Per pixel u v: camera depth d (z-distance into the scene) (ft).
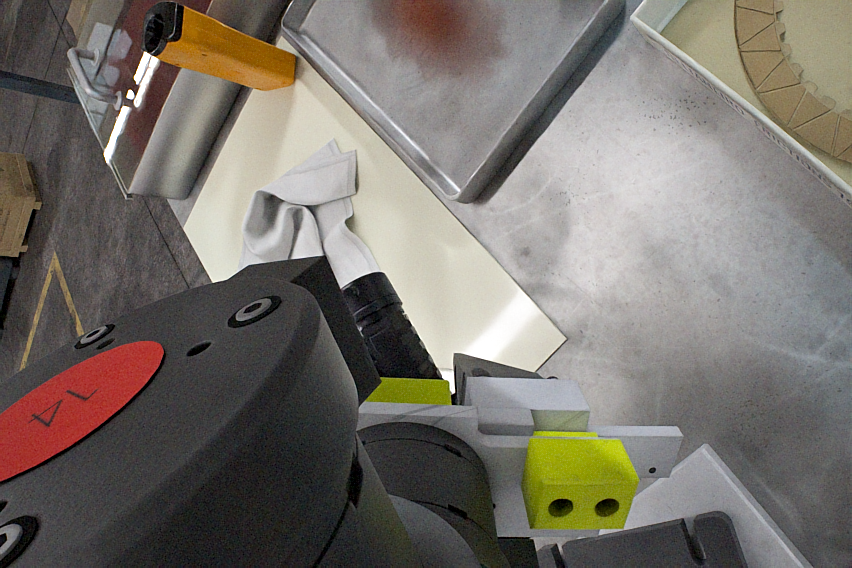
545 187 1.247
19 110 12.931
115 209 9.150
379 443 0.537
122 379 0.193
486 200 1.343
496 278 1.320
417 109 1.451
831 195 0.898
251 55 1.609
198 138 2.002
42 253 11.582
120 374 0.199
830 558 0.895
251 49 1.605
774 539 0.910
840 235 0.891
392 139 1.415
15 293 12.927
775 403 0.960
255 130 1.888
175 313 0.247
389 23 1.505
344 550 0.179
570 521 0.532
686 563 0.976
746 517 0.941
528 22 1.248
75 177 10.353
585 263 1.192
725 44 0.986
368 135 1.565
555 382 0.690
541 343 1.250
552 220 1.239
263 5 1.759
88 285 9.897
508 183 1.305
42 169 11.651
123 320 0.272
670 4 1.032
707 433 1.036
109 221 9.302
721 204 1.017
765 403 0.971
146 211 8.428
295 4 1.673
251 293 0.231
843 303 0.890
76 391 0.200
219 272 2.022
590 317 1.187
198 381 0.170
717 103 1.014
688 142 1.052
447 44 1.387
